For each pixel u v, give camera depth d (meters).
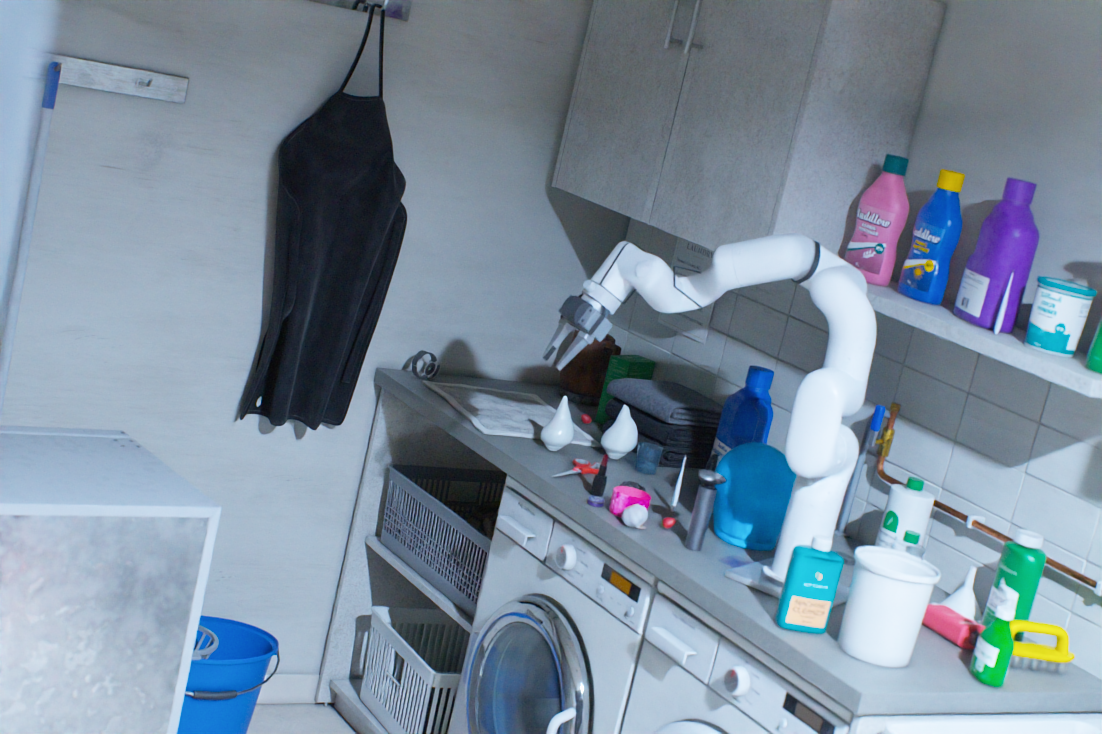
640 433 4.348
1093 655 3.459
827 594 3.288
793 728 3.220
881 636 3.196
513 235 4.710
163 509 3.324
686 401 4.311
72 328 4.211
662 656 3.563
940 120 3.931
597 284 3.610
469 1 4.464
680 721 3.502
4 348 4.088
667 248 4.714
